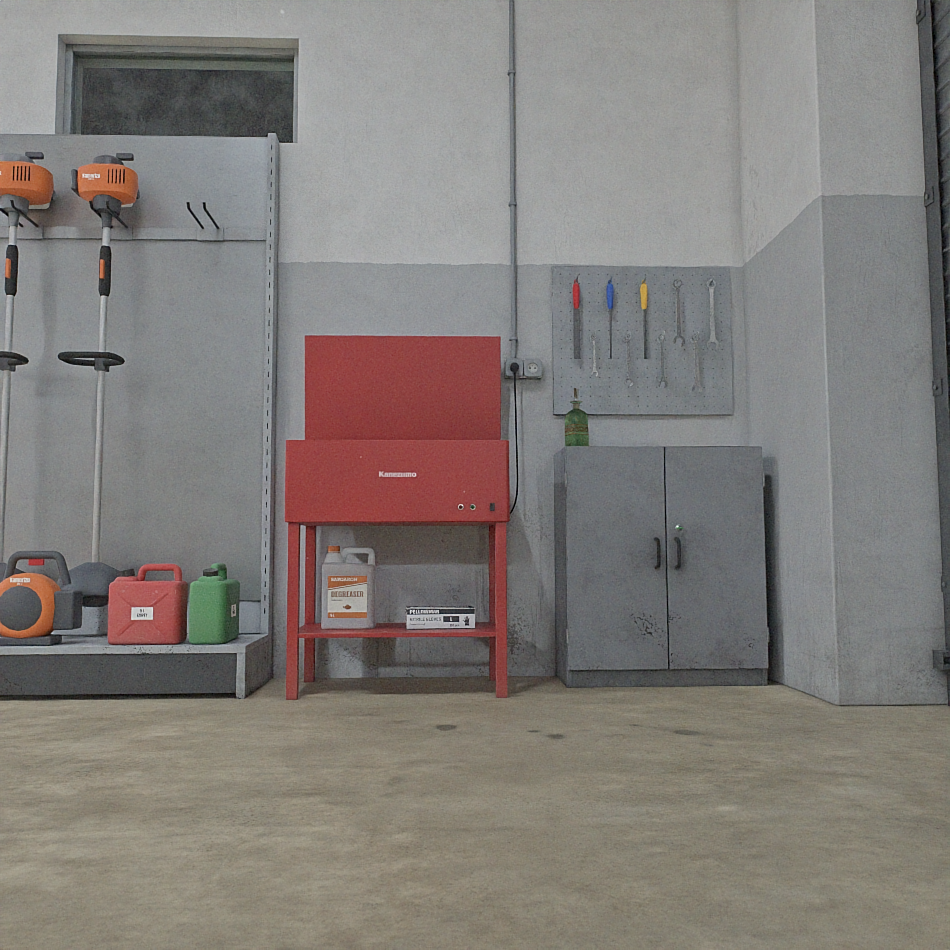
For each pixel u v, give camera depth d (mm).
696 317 3570
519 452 3517
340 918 1181
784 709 2709
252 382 3439
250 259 3476
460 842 1487
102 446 3246
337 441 2971
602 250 3595
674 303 3571
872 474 2819
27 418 3394
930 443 2835
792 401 3106
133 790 1817
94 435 3399
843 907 1212
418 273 3557
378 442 2976
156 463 3400
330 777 1916
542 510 3502
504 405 3529
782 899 1240
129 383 3420
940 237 2805
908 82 2928
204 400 3426
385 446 2976
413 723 2510
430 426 3430
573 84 3645
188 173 3494
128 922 1171
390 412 3424
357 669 3426
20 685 2909
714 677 3177
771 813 1644
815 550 2917
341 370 3415
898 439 2832
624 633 3153
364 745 2229
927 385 2849
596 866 1372
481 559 3478
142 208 3475
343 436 3417
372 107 3604
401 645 3439
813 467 2932
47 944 1106
